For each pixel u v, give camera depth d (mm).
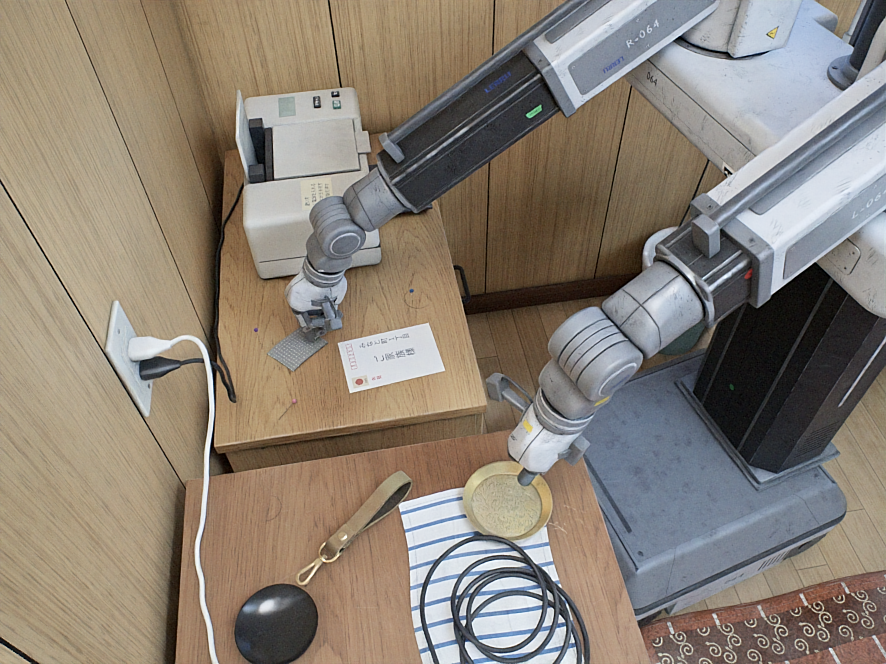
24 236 627
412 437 1207
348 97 1446
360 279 1329
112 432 763
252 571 857
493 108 924
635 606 1400
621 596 835
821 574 1643
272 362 1211
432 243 1387
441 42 1498
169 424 965
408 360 1210
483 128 939
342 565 861
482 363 2025
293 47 1452
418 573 852
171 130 1204
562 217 1925
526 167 1779
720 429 1553
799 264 674
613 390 671
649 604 1417
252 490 923
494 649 789
